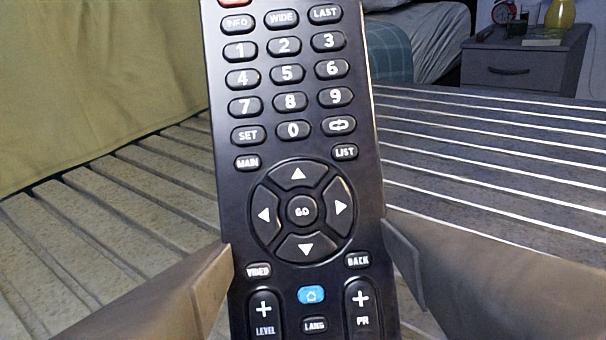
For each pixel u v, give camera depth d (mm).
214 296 95
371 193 121
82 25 532
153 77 617
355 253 118
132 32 579
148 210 433
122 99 595
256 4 128
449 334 68
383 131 537
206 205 426
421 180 412
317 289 117
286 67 124
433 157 460
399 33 1373
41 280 355
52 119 530
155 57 610
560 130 467
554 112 507
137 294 81
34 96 510
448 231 90
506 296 53
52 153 543
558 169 396
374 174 121
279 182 121
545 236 318
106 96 575
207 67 126
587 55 1806
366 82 125
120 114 597
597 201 346
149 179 497
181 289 82
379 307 118
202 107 703
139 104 616
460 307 60
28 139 519
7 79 488
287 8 128
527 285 54
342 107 124
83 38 536
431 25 1653
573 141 439
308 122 125
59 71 519
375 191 121
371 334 116
